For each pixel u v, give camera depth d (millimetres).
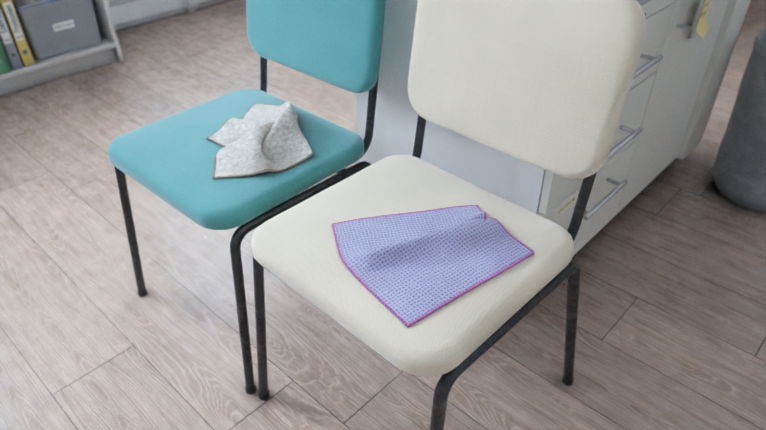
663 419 1241
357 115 1522
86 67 2747
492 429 1226
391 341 830
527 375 1335
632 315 1479
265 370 1240
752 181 1773
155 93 2538
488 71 1021
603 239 1721
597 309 1497
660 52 1358
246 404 1279
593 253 1671
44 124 2319
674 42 1402
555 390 1302
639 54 867
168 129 1314
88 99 2496
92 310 1508
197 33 3126
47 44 2600
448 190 1115
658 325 1452
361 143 1285
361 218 1035
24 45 2515
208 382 1326
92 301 1534
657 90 1456
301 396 1294
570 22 900
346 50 1230
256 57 2853
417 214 1041
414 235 993
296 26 1304
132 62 2816
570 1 894
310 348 1402
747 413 1251
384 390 1305
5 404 1284
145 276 1609
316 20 1256
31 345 1417
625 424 1232
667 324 1454
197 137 1277
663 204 1858
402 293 889
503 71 1001
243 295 1163
